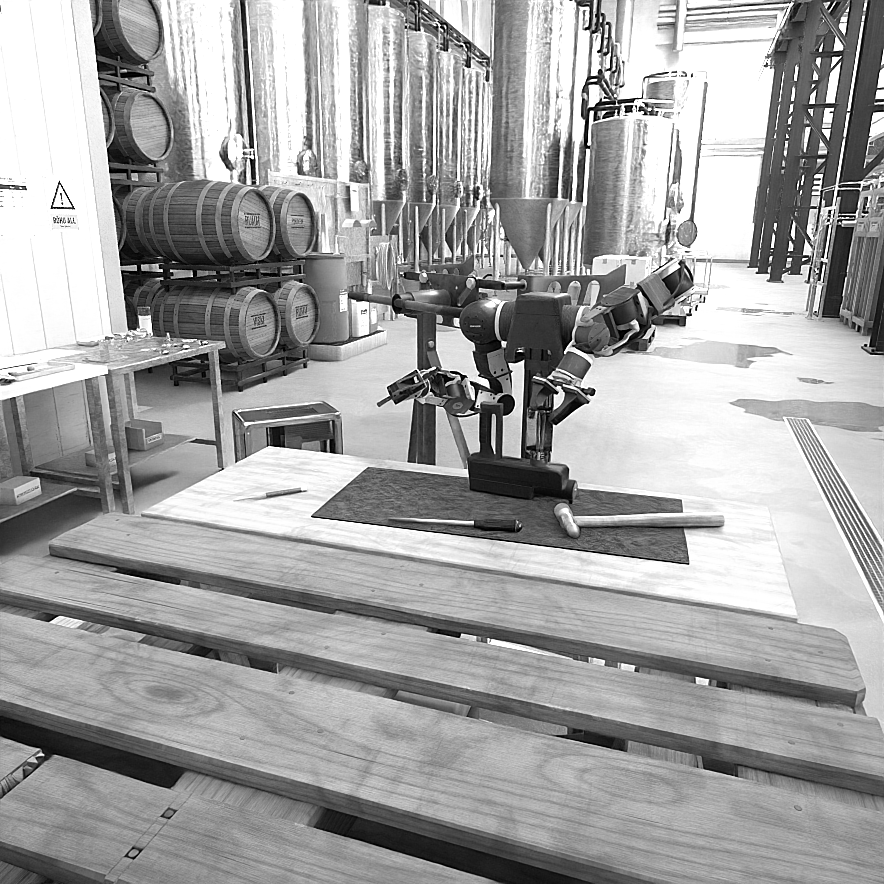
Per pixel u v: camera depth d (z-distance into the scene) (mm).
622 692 806
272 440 3516
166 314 6020
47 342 3771
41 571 1068
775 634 925
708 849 604
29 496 3174
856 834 620
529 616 961
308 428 3487
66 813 633
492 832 618
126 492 3404
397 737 731
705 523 1320
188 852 595
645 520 1309
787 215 18800
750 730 747
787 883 573
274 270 7518
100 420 3202
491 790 664
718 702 791
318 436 3523
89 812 634
